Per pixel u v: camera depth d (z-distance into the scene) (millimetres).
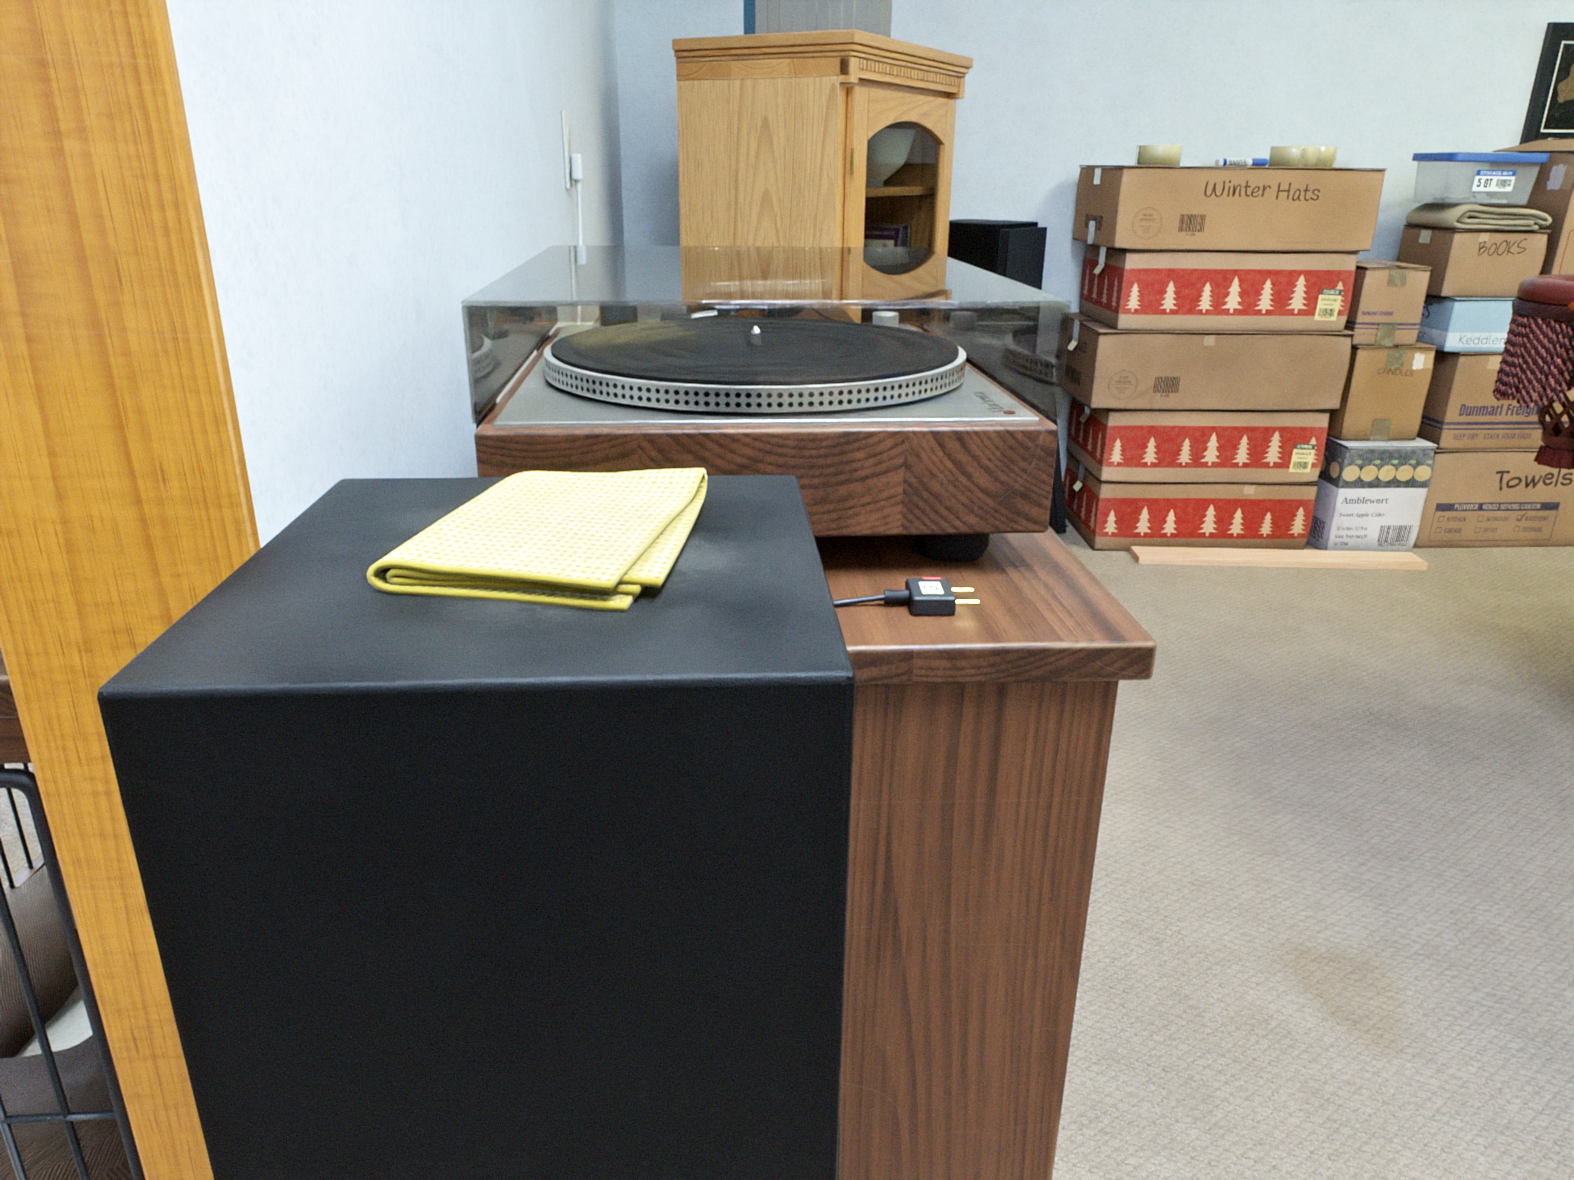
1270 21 2863
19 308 468
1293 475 2869
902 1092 726
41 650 524
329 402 645
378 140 749
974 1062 721
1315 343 2736
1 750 631
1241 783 1840
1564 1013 1345
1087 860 668
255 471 539
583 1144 364
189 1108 630
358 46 709
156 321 474
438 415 903
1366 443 2850
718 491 478
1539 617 2539
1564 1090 1232
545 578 349
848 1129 735
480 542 381
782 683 308
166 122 446
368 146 727
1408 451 2838
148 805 308
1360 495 2877
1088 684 624
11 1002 1136
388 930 329
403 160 810
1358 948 1453
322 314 635
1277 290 2700
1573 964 1428
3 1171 869
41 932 1220
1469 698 2145
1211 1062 1265
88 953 588
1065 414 3210
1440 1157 1146
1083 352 2836
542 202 1493
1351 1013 1341
